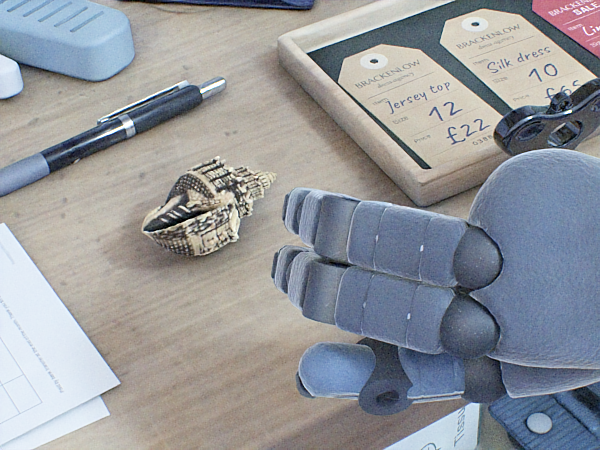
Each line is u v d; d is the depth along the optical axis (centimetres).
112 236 47.8
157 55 57.4
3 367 42.6
